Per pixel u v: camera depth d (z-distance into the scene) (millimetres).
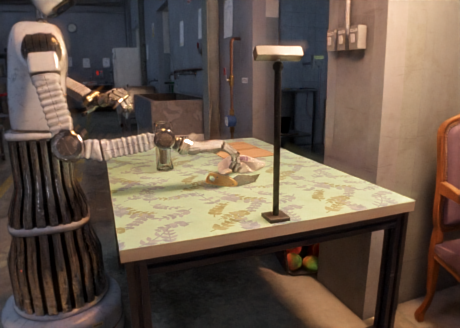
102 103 1539
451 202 1445
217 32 3137
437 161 1462
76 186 1324
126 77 7769
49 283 1247
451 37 1490
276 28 2529
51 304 1265
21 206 1220
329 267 1848
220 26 3082
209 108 3177
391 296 1208
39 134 1195
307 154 5081
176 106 3290
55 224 1248
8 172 4295
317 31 5388
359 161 1559
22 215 1231
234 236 918
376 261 1571
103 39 11625
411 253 1684
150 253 850
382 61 1373
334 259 1800
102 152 1086
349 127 1602
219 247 922
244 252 951
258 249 964
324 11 5357
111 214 2943
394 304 1207
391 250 1153
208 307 1745
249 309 1726
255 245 971
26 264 1256
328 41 1602
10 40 1110
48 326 1248
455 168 1429
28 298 1259
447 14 1457
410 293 1747
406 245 1659
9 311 1323
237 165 1245
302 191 1226
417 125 1485
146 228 941
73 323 1273
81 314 1313
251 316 1674
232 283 1950
